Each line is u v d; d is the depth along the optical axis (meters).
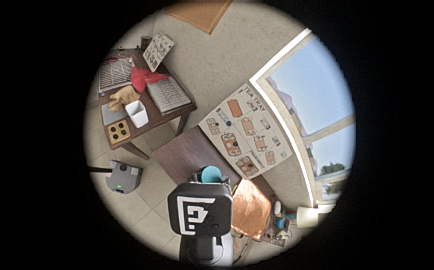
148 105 0.378
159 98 0.436
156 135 0.941
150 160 0.776
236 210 0.307
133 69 0.309
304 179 0.321
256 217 0.337
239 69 0.311
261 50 0.218
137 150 0.431
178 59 0.463
